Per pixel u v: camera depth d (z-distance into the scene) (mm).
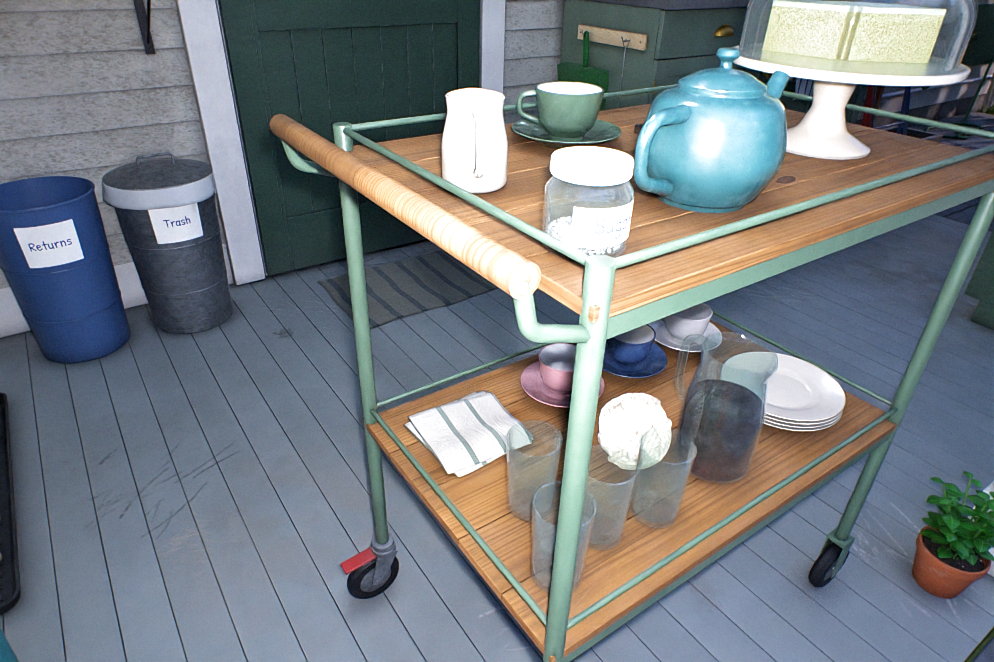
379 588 1196
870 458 1068
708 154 568
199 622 1130
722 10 2280
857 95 3047
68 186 1781
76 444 1515
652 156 605
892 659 1102
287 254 2274
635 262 464
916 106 4489
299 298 2159
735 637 1130
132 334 1939
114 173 1762
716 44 2339
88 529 1300
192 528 1309
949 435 1623
